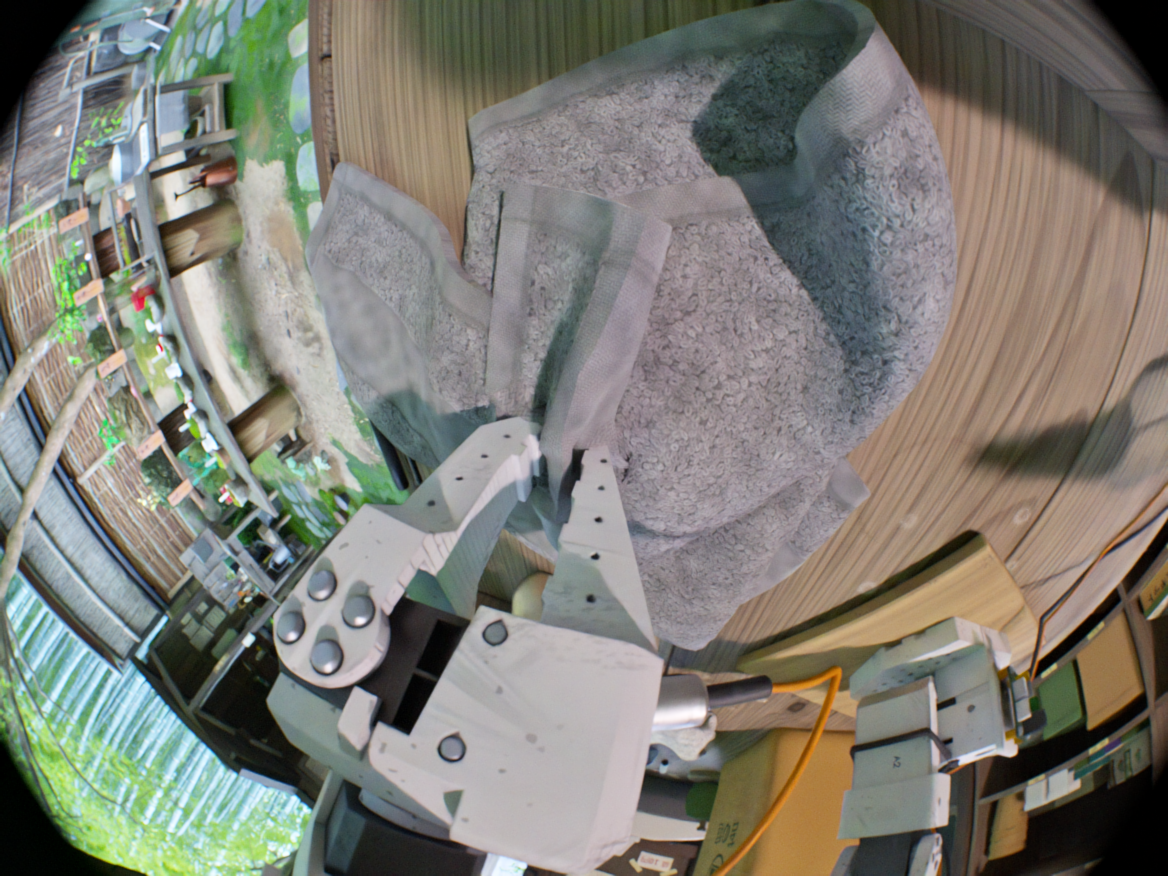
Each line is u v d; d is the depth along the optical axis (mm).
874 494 136
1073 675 397
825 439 99
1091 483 83
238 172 1068
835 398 94
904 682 161
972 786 558
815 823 210
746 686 65
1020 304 75
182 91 553
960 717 110
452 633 67
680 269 96
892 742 119
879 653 169
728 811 327
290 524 3262
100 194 1067
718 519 118
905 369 73
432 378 129
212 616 2878
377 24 83
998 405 95
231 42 642
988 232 70
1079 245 50
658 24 72
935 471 119
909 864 61
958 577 126
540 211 87
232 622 3147
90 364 1433
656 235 70
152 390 2206
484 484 92
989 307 81
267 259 1306
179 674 2262
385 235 134
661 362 101
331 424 1820
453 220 129
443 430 137
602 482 97
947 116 57
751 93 75
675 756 486
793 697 257
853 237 65
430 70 95
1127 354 52
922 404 109
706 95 79
